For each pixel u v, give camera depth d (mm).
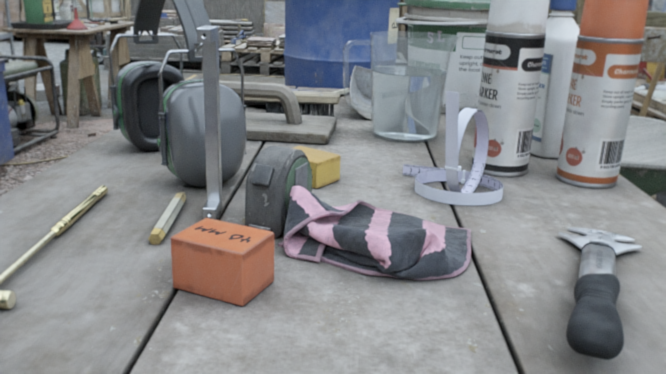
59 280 449
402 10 9222
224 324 399
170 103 618
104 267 471
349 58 2435
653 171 1535
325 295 441
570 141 699
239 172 713
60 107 4555
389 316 416
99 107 4523
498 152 721
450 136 608
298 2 2441
